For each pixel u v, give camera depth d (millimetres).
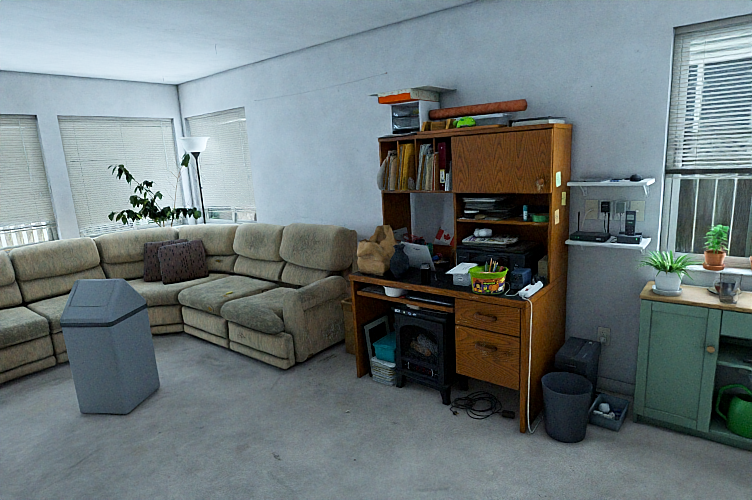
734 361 2158
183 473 2273
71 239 4204
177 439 2562
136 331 2939
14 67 3840
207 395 3036
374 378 3123
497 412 2626
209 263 4554
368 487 2106
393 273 2835
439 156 2821
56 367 3606
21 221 4154
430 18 3068
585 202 2687
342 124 3735
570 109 2637
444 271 2947
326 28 3272
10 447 2567
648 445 2278
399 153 2947
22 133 4101
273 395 2988
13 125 4045
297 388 3062
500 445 2350
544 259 2633
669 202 2499
